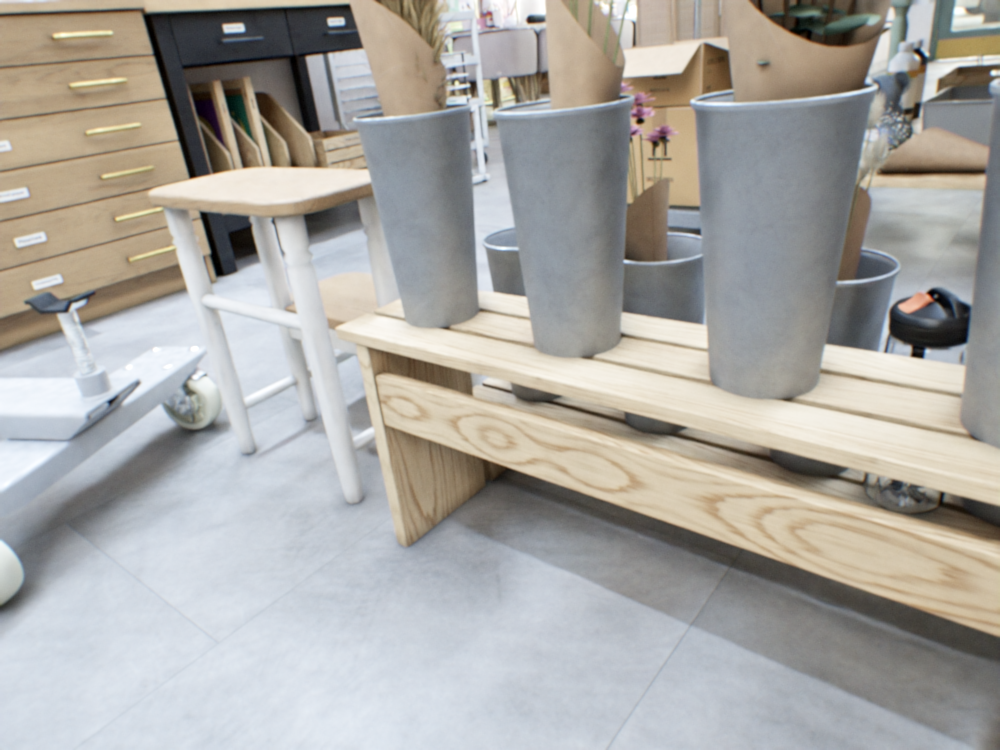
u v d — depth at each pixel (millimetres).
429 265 793
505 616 847
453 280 809
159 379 1255
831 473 800
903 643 750
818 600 817
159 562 1016
